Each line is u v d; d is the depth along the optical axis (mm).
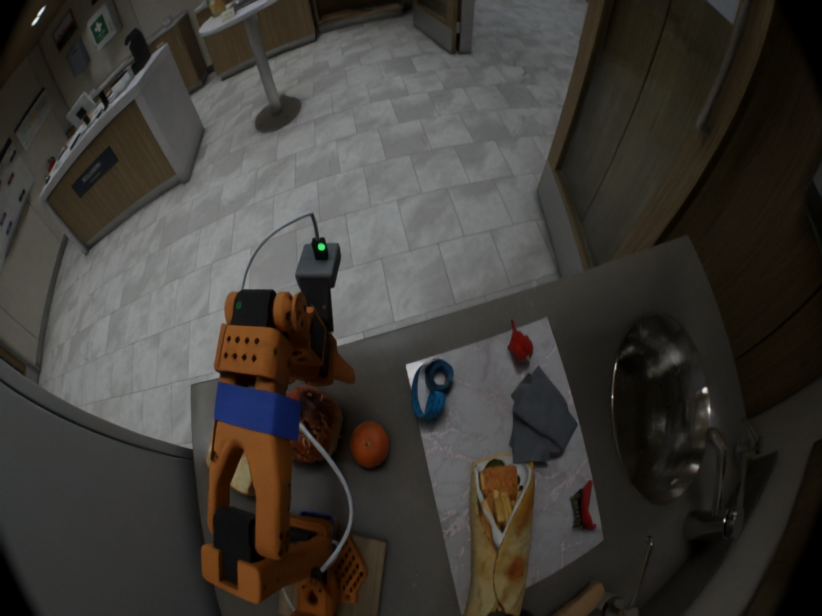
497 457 383
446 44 2356
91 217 1633
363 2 2800
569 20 3076
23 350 1073
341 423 411
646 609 232
